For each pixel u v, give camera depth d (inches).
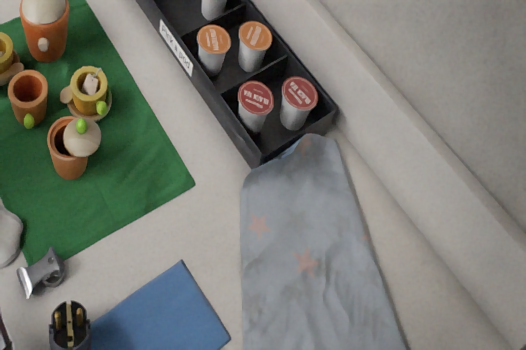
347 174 31.25
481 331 27.29
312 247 28.99
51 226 28.84
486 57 24.98
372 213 30.39
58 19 32.56
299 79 32.44
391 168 30.48
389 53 29.64
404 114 28.72
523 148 24.65
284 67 34.67
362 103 31.03
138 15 37.28
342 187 30.70
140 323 26.42
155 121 32.71
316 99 31.73
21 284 26.59
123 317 26.52
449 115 27.48
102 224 29.07
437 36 26.85
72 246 28.33
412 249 29.40
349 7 31.20
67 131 29.20
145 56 35.40
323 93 32.45
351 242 29.11
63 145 30.51
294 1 33.60
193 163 31.41
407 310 27.63
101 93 31.50
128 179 30.55
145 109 33.13
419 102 28.82
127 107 33.13
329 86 32.97
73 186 30.14
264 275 27.97
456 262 28.38
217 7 36.33
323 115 32.96
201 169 31.23
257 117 31.26
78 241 28.49
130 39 36.09
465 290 28.36
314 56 33.39
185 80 34.56
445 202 27.95
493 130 25.66
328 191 30.73
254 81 32.16
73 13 36.97
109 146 31.60
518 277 25.54
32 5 32.32
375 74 30.04
